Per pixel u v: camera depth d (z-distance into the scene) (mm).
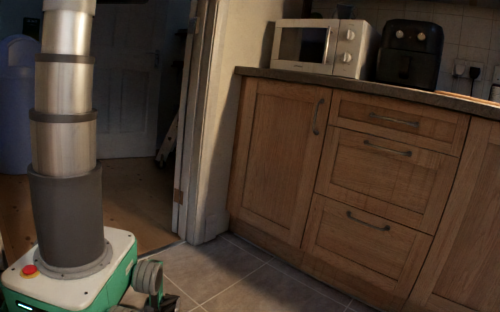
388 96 895
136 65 2439
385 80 1108
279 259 1398
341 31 1145
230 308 1034
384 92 898
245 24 1294
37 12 3990
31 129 482
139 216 1626
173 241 1434
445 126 818
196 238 1420
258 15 1344
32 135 483
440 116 819
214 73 1218
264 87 1267
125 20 2259
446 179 825
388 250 984
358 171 1038
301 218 1217
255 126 1335
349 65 1144
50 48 451
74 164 513
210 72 1206
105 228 756
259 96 1300
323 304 1102
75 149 507
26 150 1872
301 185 1200
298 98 1162
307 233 1204
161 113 3011
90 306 493
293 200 1244
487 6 1019
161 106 2986
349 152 1054
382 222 986
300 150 1194
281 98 1225
